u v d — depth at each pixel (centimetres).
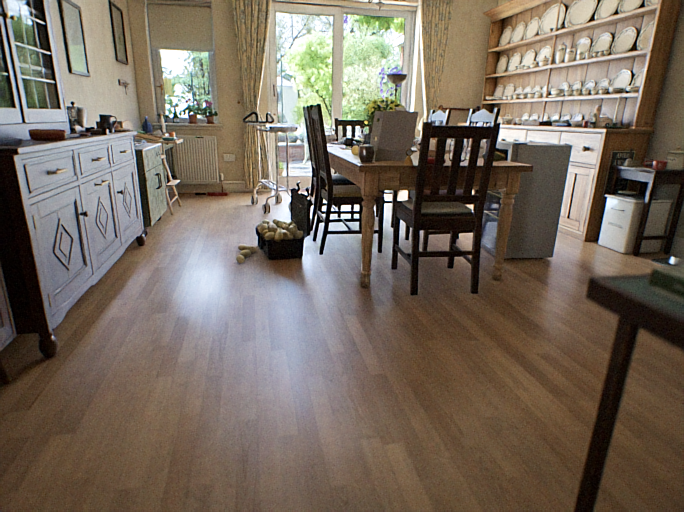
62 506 116.8
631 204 342.5
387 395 166.6
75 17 348.7
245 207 497.6
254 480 126.5
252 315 230.4
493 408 160.5
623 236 351.1
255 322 222.7
